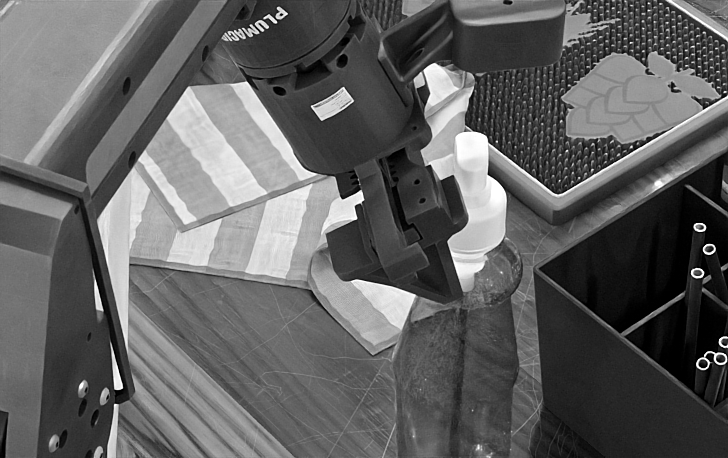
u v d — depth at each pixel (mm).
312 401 1106
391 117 854
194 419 1097
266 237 1195
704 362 951
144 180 1228
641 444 1040
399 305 1156
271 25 804
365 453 1081
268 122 1267
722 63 1300
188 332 1142
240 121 1266
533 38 836
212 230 1199
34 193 577
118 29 642
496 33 831
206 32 696
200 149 1248
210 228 1200
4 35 638
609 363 1022
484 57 839
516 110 1266
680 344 1046
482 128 1254
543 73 1294
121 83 632
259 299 1161
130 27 643
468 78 1261
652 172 1242
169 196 1218
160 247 1188
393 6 1337
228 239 1194
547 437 1090
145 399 1115
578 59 1308
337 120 841
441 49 844
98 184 636
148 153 1245
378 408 1103
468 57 839
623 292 1102
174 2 660
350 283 1167
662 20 1329
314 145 854
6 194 576
